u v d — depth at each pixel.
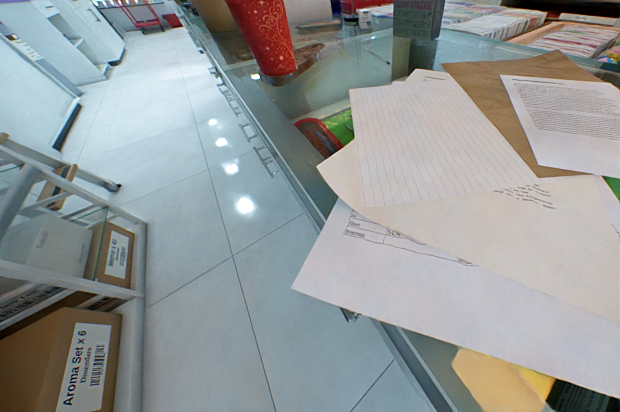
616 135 0.197
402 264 0.119
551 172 0.165
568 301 0.104
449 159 0.180
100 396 0.610
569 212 0.140
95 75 2.564
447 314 0.102
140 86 2.472
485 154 0.182
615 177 0.160
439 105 0.244
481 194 0.153
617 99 0.247
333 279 0.112
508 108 0.237
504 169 0.169
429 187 0.158
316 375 0.692
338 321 0.795
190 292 0.879
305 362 0.715
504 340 0.094
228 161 1.470
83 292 0.743
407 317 0.101
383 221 0.139
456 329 0.097
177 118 1.916
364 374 0.690
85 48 2.714
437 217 0.140
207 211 1.171
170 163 1.471
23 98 1.545
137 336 0.756
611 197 0.149
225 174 1.378
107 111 2.047
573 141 0.190
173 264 0.965
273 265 0.950
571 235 0.129
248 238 1.048
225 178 1.352
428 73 0.322
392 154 0.186
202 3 0.519
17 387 0.522
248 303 0.845
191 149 1.580
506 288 0.109
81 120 1.934
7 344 0.584
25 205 0.839
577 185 0.156
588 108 0.234
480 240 0.128
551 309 0.102
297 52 0.376
